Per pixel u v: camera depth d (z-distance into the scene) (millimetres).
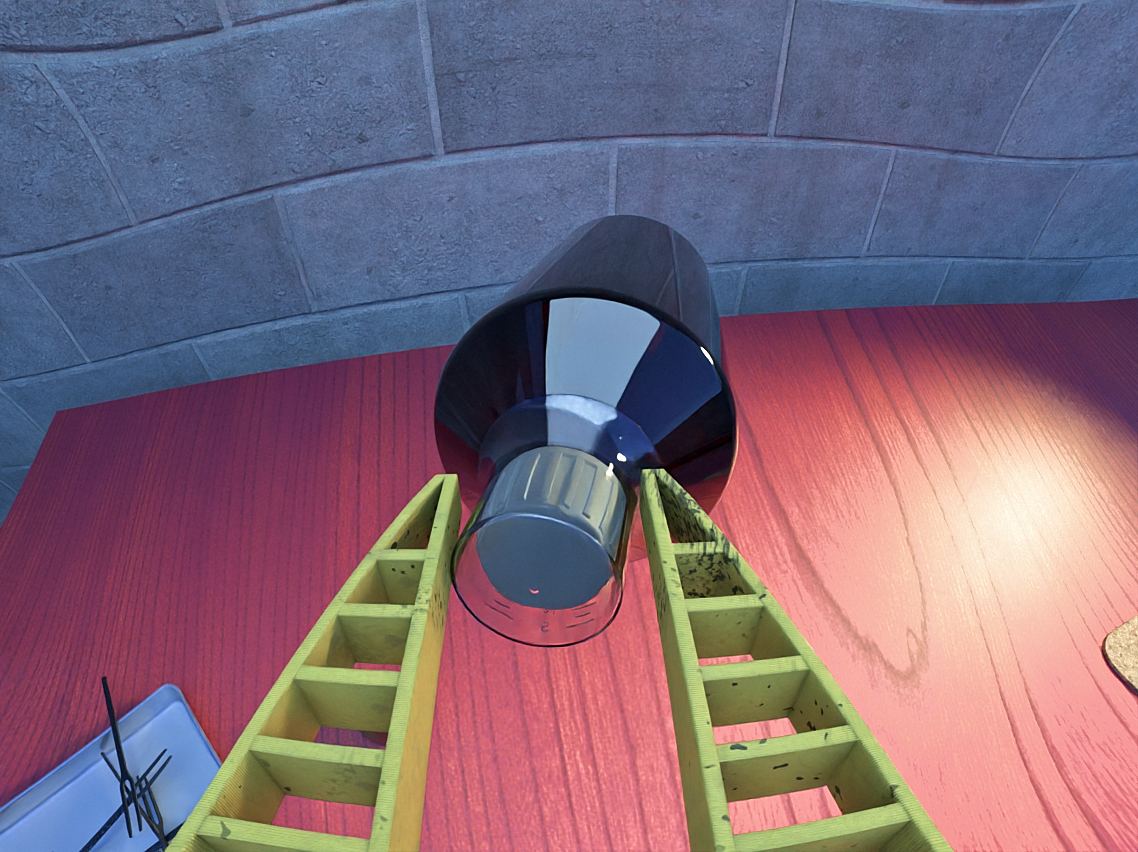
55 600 545
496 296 825
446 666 528
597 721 496
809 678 90
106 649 514
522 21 538
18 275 617
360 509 629
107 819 415
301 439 687
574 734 490
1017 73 621
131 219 608
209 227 647
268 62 512
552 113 631
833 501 627
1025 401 714
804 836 65
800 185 747
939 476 642
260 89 533
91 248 616
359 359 765
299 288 752
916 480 640
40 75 469
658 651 535
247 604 558
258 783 78
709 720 83
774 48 587
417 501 131
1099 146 723
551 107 624
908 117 666
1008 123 683
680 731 92
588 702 507
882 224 812
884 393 722
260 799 78
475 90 593
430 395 725
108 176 557
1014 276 928
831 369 746
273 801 81
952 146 704
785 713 97
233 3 457
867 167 730
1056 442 669
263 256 701
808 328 793
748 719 97
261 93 537
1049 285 958
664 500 138
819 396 718
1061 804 415
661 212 758
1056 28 585
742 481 646
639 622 553
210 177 597
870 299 933
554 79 597
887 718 479
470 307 832
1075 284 970
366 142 616
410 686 89
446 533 124
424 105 595
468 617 557
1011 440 673
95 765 441
